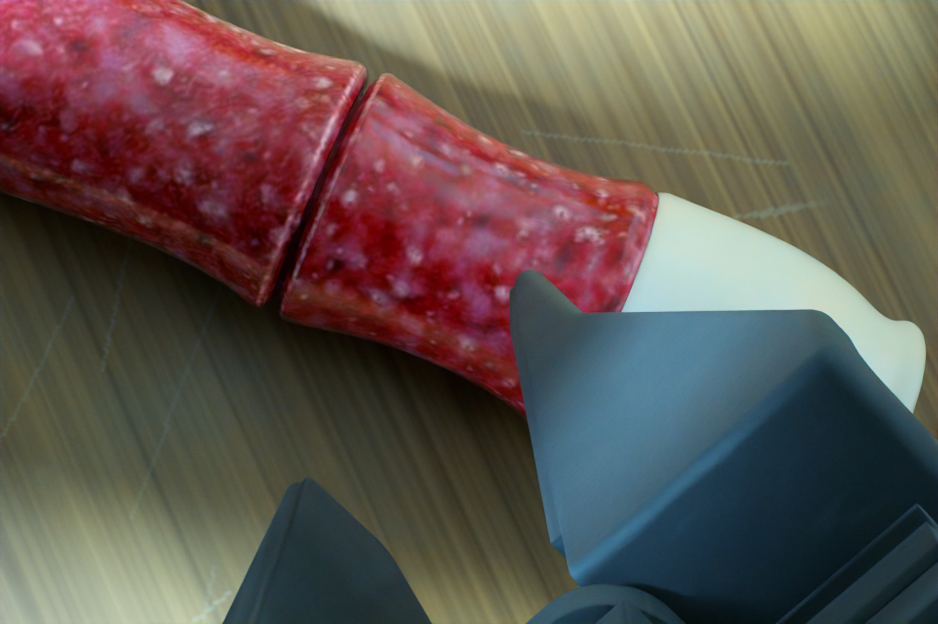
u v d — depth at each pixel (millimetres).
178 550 268
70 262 274
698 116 292
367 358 277
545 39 291
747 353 121
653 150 290
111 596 266
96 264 274
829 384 112
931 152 296
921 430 114
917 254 292
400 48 287
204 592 267
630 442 126
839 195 292
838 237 291
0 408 268
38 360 270
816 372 112
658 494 115
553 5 292
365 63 286
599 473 126
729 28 295
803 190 292
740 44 295
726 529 115
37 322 272
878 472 113
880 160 295
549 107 289
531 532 276
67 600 265
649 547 115
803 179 292
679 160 290
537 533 276
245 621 167
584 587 114
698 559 115
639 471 120
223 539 269
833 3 299
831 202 292
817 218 291
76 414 270
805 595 116
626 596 113
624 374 138
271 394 274
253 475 272
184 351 274
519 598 274
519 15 291
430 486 275
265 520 271
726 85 293
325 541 187
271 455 273
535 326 169
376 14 288
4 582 264
